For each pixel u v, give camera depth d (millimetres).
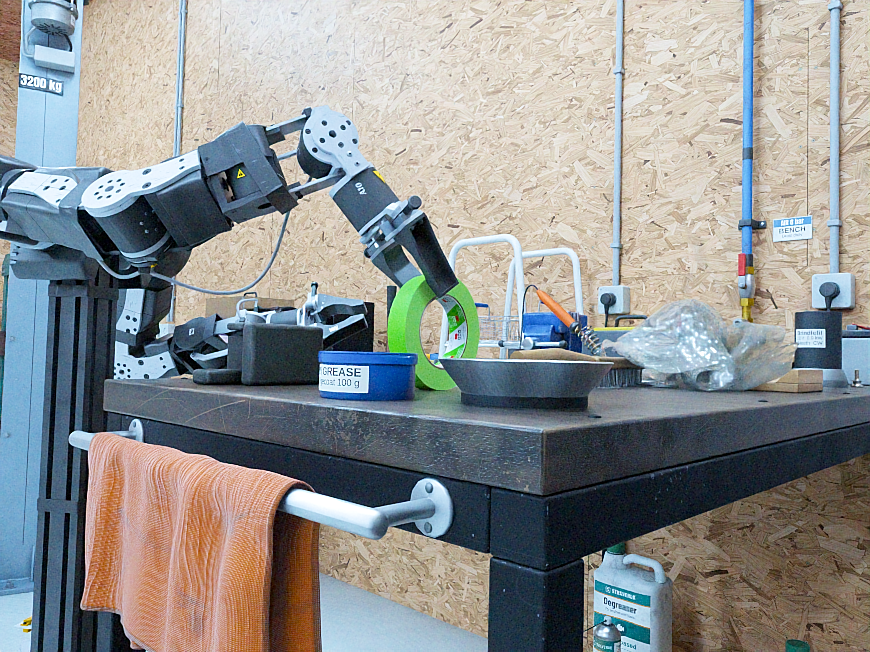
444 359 522
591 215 2200
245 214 716
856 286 1675
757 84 1862
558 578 368
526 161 2392
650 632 1728
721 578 1864
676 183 2007
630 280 2094
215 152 687
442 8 2719
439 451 411
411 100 2818
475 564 2463
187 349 1101
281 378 730
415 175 2780
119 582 576
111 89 5104
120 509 582
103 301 941
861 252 1672
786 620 1748
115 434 630
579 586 382
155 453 542
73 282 916
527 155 2391
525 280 2370
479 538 392
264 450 550
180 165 680
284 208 731
